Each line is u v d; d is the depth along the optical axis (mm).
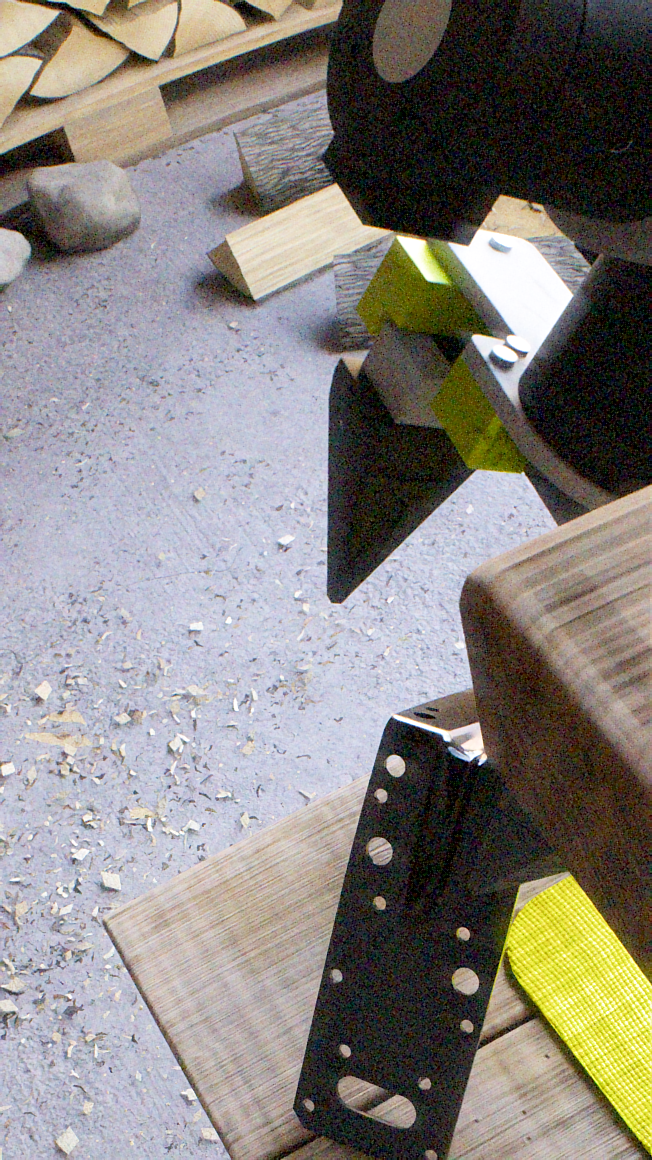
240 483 1784
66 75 1922
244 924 637
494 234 354
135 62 1977
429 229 248
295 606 1703
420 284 343
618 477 306
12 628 1744
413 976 563
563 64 208
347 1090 606
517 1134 592
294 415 1817
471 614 101
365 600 1691
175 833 1609
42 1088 1526
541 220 1912
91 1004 1552
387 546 396
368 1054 580
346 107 237
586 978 608
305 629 1689
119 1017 1543
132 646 1710
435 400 335
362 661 1664
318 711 1646
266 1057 614
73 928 1584
